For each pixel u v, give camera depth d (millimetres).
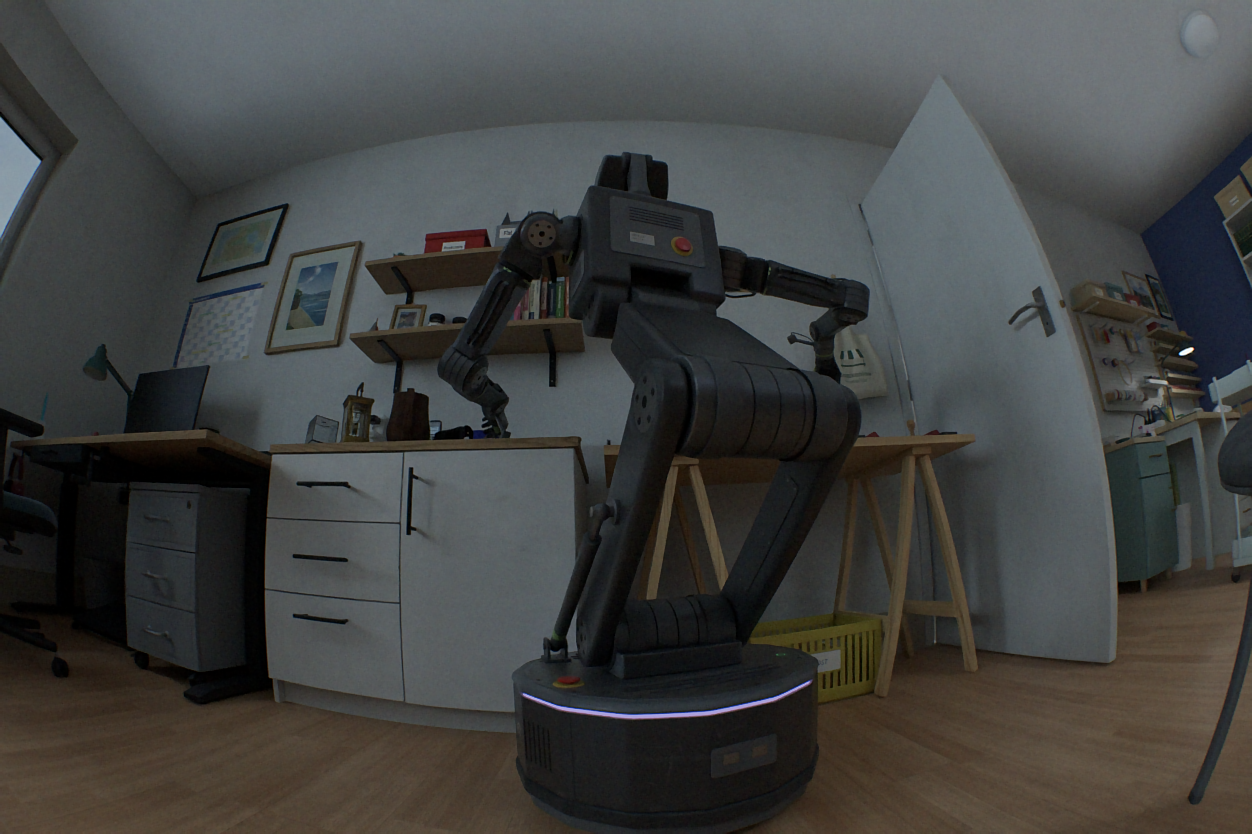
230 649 1084
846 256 2051
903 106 1967
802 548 1716
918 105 1936
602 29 1683
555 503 1186
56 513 1212
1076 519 966
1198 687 392
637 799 527
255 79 1524
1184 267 1942
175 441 968
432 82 1866
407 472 1195
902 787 597
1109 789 320
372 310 1928
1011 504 1260
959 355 1527
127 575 968
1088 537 913
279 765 654
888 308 1974
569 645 1100
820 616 1510
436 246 1775
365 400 1290
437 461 1205
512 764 871
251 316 1922
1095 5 873
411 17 1478
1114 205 2184
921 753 709
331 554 1133
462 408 1824
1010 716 733
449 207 2073
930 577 1676
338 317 1895
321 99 1793
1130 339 1961
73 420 1364
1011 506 1259
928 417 1756
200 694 837
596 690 635
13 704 299
